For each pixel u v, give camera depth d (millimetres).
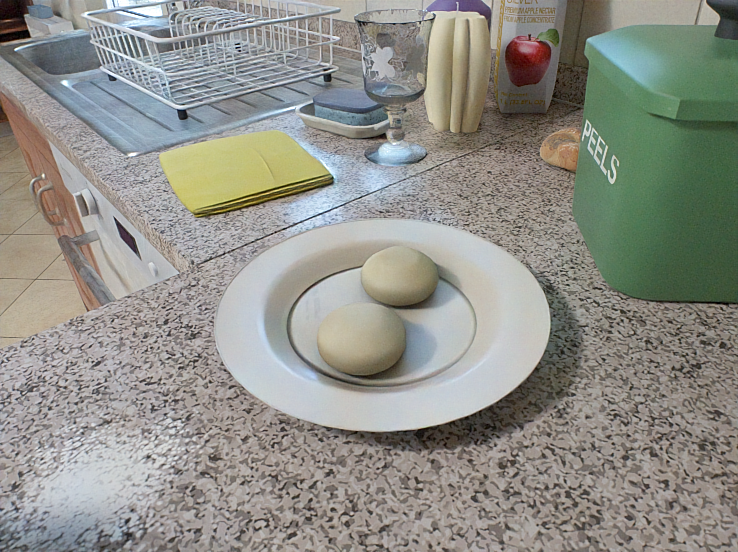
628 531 247
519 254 444
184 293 413
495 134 669
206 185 546
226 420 310
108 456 291
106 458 290
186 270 440
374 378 327
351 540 249
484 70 624
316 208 521
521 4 646
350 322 325
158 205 538
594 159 416
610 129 377
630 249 368
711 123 300
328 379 325
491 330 348
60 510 263
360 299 392
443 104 657
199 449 293
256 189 535
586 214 441
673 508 255
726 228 341
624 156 351
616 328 364
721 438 287
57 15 2860
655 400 311
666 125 311
